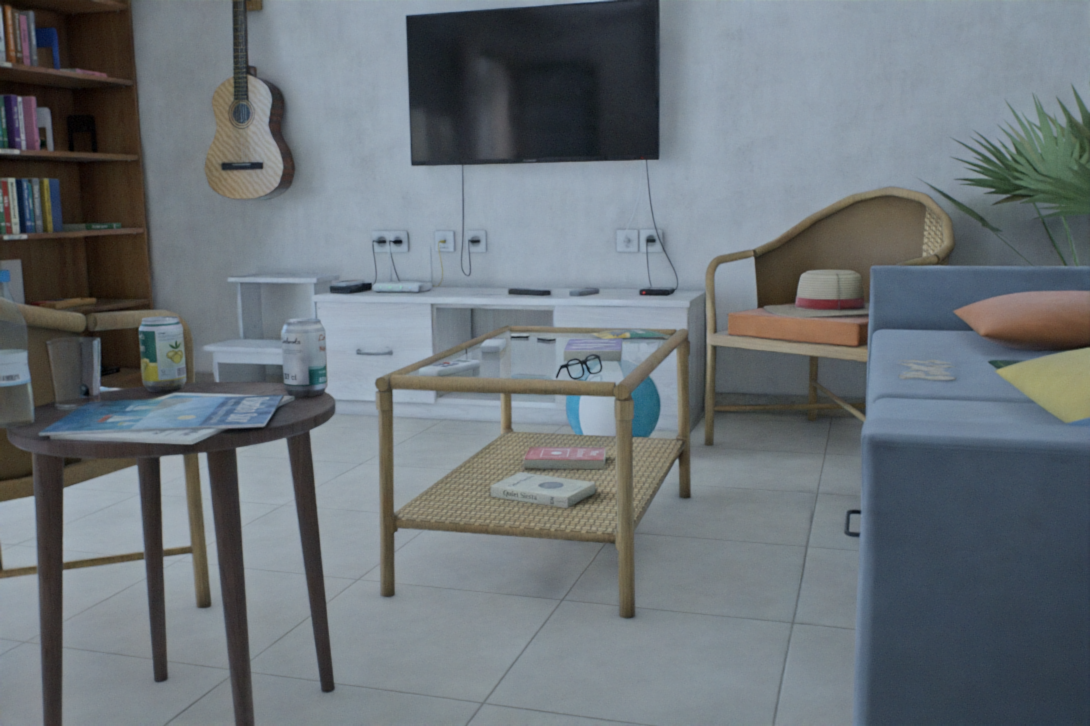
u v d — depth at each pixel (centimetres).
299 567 231.6
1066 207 298.2
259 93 413.7
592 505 219.5
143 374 167.0
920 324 276.1
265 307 441.3
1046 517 83.7
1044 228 350.2
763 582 218.4
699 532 251.3
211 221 442.7
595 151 382.1
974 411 171.7
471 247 409.3
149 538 171.4
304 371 159.5
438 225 413.1
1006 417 166.8
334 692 172.5
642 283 392.8
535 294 373.0
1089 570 83.3
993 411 171.5
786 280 358.9
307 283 433.8
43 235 391.3
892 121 358.9
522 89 386.5
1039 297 241.0
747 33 368.4
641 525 257.3
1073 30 339.0
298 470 164.6
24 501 286.5
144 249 446.5
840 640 189.5
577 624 198.4
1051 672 85.3
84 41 439.7
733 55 370.9
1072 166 306.4
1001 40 345.5
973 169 340.8
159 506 171.4
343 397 392.6
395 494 287.7
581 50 378.0
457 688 173.3
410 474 308.3
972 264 358.3
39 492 142.9
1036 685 85.8
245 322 424.9
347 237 425.4
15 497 169.8
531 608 206.5
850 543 241.7
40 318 167.7
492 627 197.7
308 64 419.0
